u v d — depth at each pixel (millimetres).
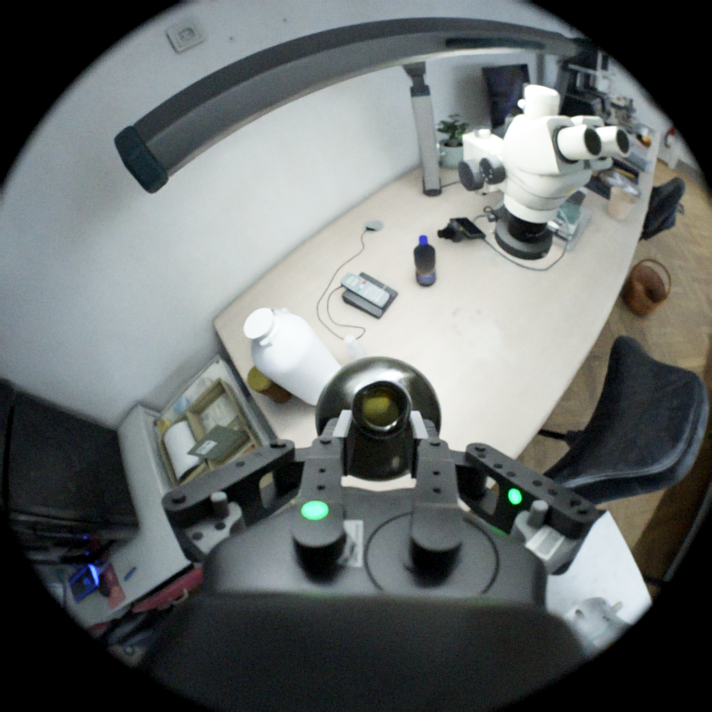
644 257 1449
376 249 861
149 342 794
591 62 590
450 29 110
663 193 643
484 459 88
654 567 587
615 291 563
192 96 90
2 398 346
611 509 909
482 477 92
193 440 733
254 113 109
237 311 910
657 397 323
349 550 51
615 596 247
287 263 952
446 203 890
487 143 347
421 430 120
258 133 606
